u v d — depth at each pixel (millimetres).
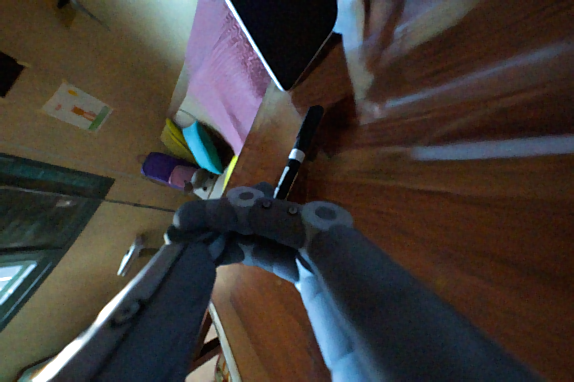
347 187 82
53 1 891
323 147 104
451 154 60
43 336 1393
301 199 101
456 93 67
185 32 789
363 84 100
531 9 65
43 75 1152
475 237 51
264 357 82
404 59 88
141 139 1478
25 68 1119
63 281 1369
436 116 68
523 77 58
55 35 1166
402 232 61
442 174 60
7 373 1351
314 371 66
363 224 71
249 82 378
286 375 73
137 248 1362
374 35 109
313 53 149
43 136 1176
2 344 1297
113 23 957
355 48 117
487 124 58
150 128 1508
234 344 98
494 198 51
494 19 70
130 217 1532
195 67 562
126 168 1445
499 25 68
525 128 54
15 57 1101
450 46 76
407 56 87
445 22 81
